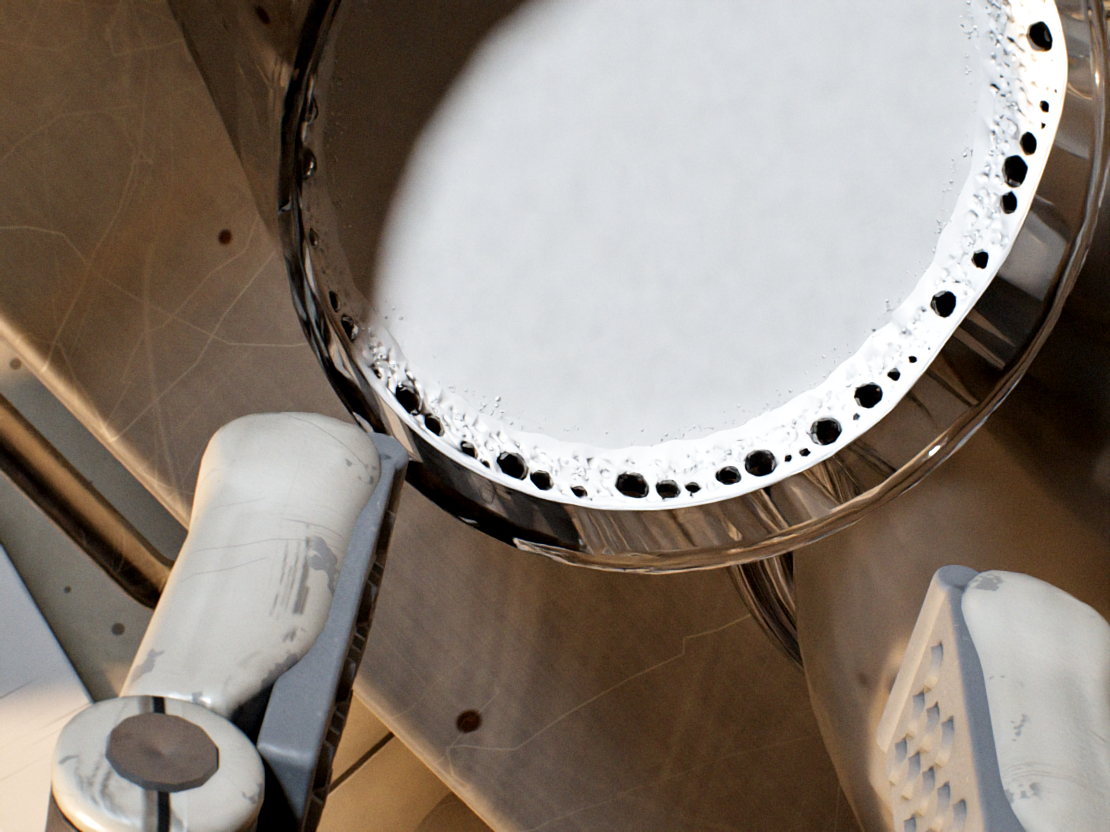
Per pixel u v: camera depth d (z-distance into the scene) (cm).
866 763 32.6
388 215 24.1
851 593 32.6
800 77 25.2
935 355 26.2
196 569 15.4
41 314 36.1
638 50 24.5
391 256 24.3
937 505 30.6
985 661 16.6
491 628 40.5
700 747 42.7
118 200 35.9
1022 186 25.8
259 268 37.0
